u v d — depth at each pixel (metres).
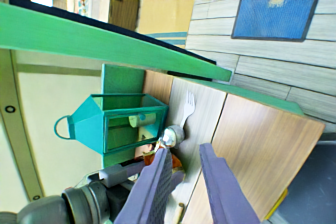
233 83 1.052
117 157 0.474
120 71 0.369
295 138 0.177
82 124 0.244
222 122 0.258
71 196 0.150
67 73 0.475
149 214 0.055
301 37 0.713
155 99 0.385
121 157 0.487
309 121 0.164
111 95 0.338
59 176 0.582
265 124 0.204
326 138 0.565
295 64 0.755
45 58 0.413
